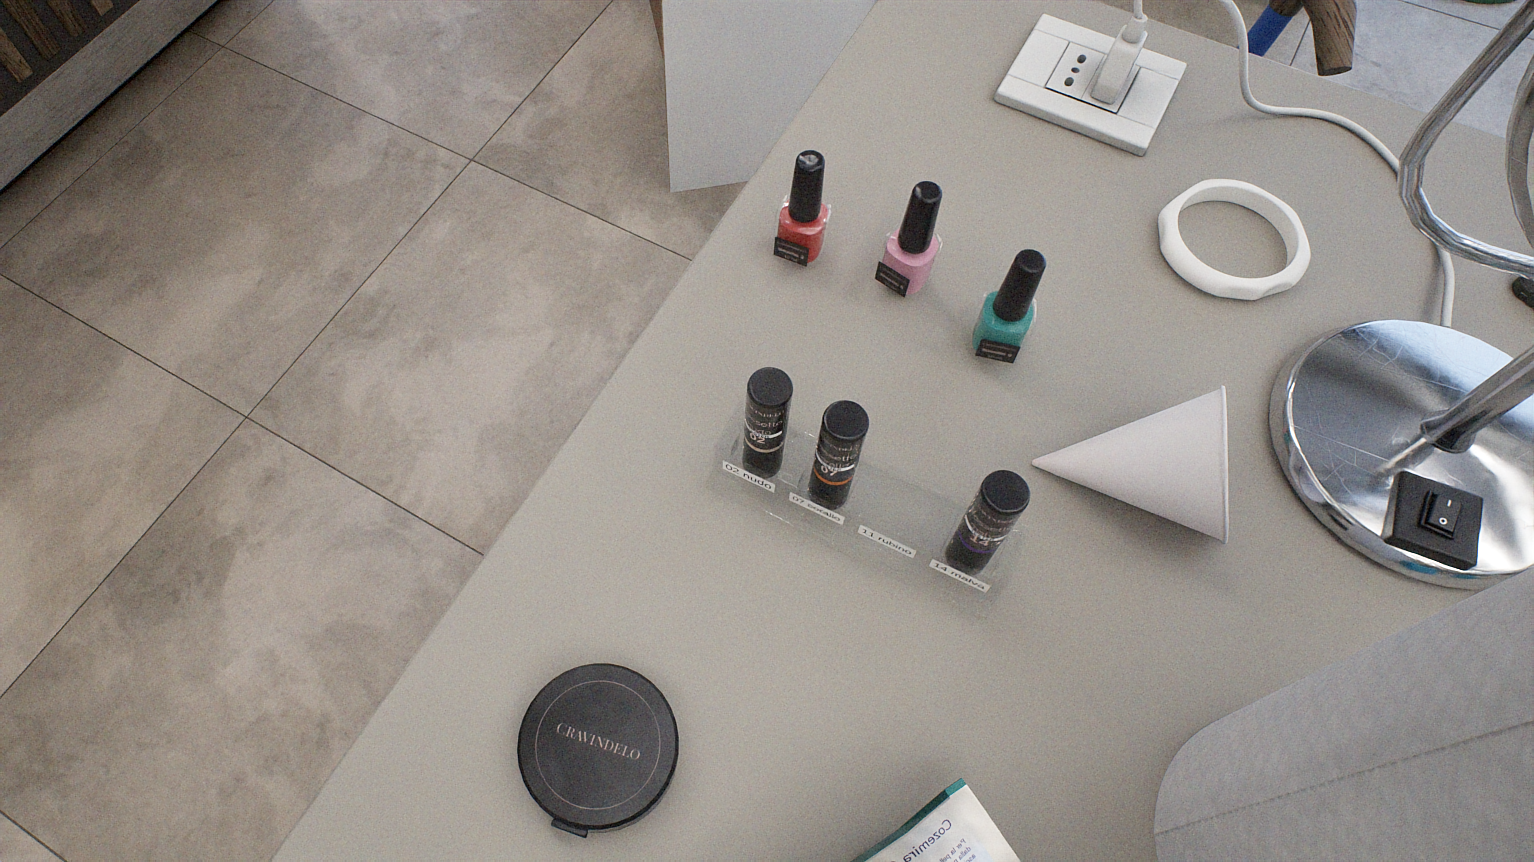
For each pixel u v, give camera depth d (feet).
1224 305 1.818
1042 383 1.750
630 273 5.533
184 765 4.351
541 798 1.393
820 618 1.563
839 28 4.971
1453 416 1.567
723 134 5.464
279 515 4.898
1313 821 1.036
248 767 4.342
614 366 5.255
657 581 1.596
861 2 4.857
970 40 2.148
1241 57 1.874
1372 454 1.611
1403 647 0.988
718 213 5.716
